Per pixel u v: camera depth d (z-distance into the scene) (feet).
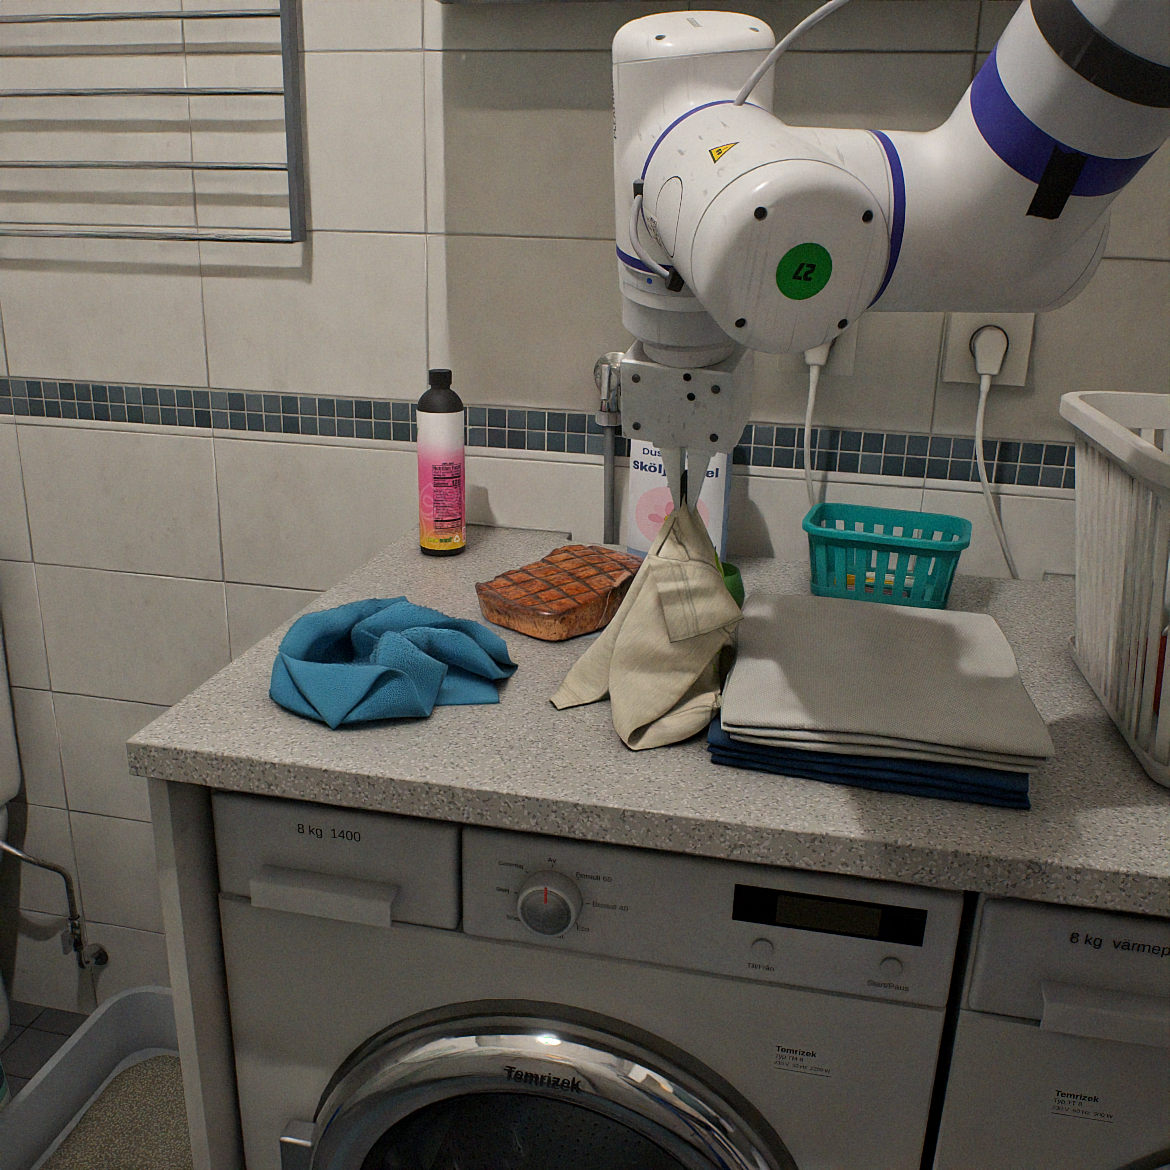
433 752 2.763
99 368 4.861
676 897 2.812
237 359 4.709
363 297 4.510
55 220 4.691
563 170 4.194
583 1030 2.949
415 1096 3.013
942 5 3.761
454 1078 2.964
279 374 4.689
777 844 2.482
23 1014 6.071
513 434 4.553
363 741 2.809
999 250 2.006
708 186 1.894
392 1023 3.153
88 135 4.546
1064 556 4.236
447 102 4.206
